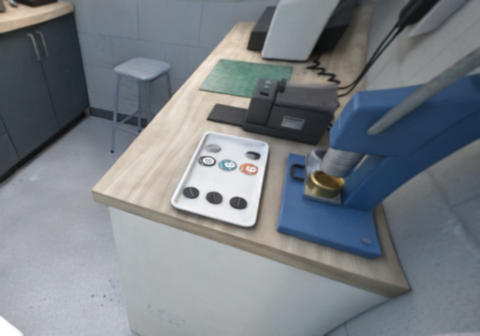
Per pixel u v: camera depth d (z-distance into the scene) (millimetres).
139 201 560
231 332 781
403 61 797
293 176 569
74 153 2144
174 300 792
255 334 729
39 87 1873
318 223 490
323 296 510
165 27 1791
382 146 426
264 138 722
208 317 776
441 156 423
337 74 1003
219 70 1058
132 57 2022
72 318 1237
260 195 569
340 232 476
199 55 1822
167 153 679
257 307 632
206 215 513
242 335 765
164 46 1875
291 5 1021
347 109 436
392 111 388
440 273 411
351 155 453
